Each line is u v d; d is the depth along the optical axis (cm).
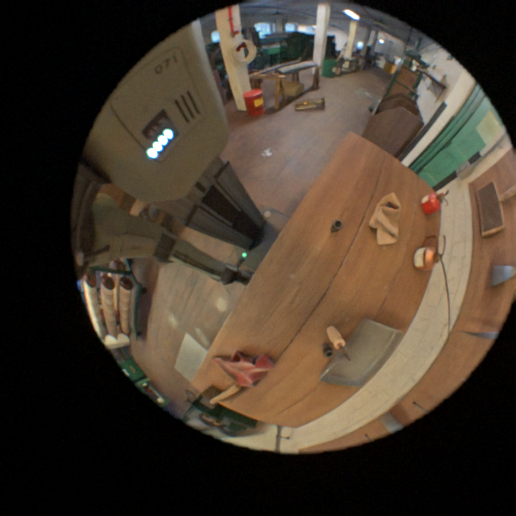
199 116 10.0
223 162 40.5
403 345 30.5
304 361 32.4
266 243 105.5
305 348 34.0
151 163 7.7
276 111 186.8
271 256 42.0
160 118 5.8
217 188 43.2
